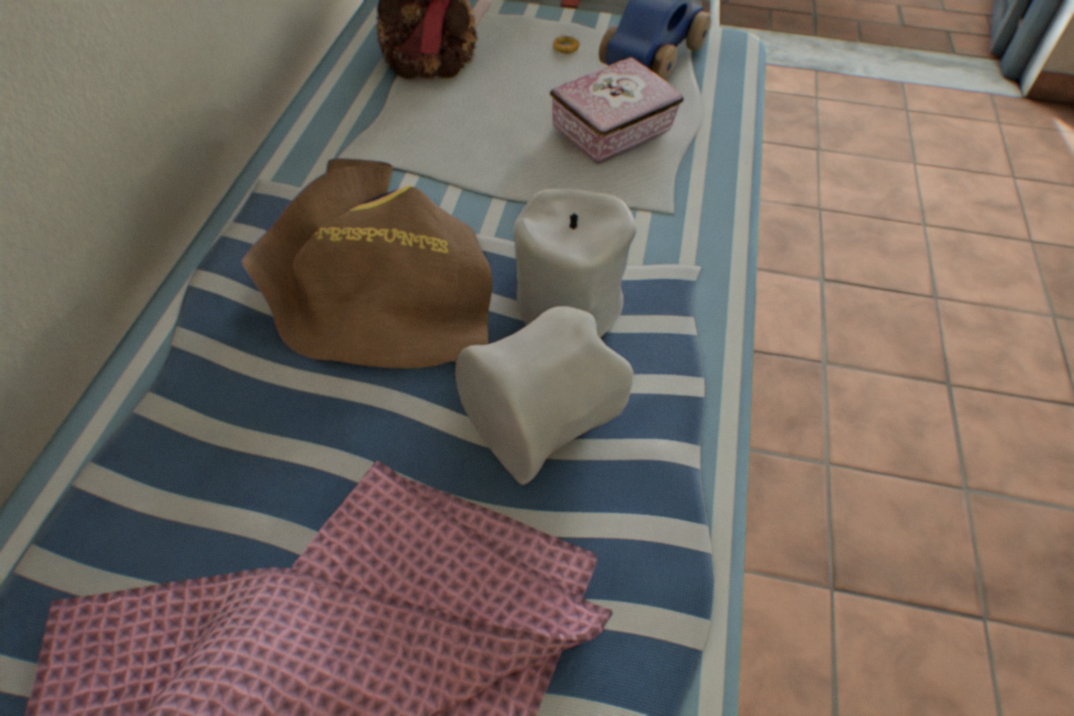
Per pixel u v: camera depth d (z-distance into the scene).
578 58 0.716
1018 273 1.814
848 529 1.391
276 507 0.424
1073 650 1.266
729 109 0.672
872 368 1.625
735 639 0.388
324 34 0.769
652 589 0.399
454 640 0.364
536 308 0.487
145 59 0.516
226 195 0.588
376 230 0.470
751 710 1.196
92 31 0.465
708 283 0.540
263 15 0.651
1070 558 1.368
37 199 0.446
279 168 0.607
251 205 0.576
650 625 0.388
